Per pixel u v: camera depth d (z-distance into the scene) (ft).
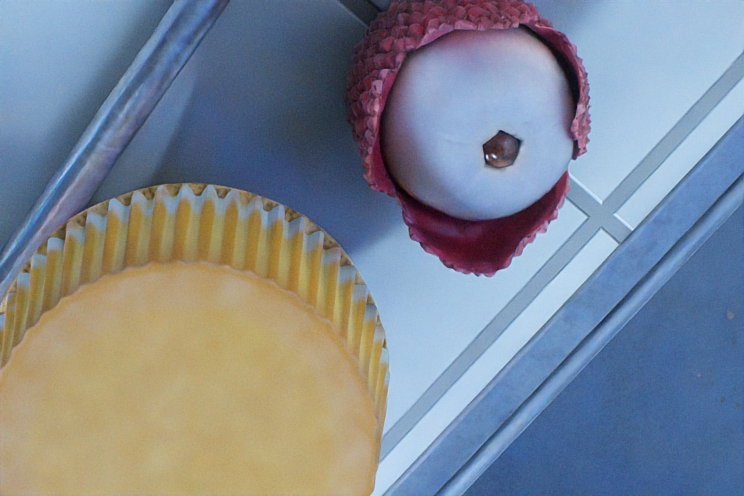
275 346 0.640
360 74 0.714
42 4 0.736
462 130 0.665
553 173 0.687
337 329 0.648
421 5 0.709
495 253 0.718
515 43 0.680
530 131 0.673
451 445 0.901
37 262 0.706
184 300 0.631
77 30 0.746
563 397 1.634
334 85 0.789
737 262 1.608
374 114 0.666
